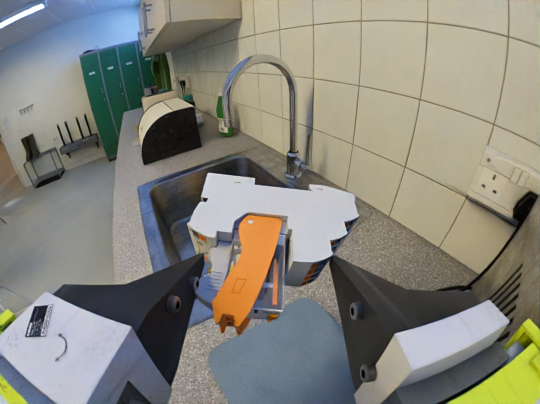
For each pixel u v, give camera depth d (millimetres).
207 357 245
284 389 201
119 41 2681
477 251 293
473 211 294
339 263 88
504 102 198
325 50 483
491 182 228
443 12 225
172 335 58
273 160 765
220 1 646
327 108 554
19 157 2279
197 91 1512
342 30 418
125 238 460
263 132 887
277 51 635
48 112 2414
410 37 300
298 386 203
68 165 2941
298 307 313
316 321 288
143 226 496
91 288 52
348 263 87
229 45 880
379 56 373
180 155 858
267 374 221
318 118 596
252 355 247
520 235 150
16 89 1875
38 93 2179
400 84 360
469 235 308
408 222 440
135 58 2647
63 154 2831
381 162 464
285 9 530
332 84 509
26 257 1274
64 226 1724
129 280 358
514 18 125
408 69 332
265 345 261
